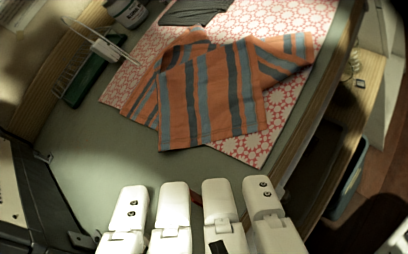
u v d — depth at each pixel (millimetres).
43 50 545
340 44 196
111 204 327
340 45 197
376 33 380
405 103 773
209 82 266
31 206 298
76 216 373
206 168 252
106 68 485
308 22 217
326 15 203
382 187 807
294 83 213
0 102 542
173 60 311
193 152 269
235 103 239
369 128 785
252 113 230
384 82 510
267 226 93
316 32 208
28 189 334
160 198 121
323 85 206
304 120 210
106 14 569
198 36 301
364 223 829
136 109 353
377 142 814
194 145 267
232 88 247
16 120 577
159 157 298
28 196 316
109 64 484
